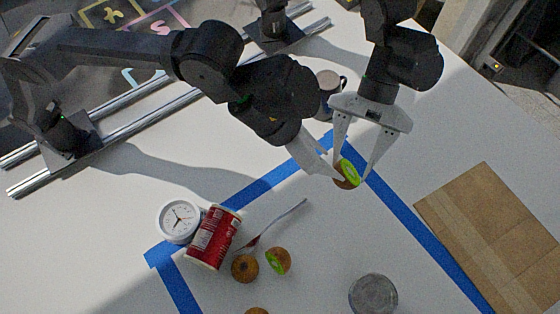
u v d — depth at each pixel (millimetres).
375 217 751
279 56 369
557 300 667
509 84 1854
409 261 709
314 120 864
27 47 441
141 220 753
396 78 506
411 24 1010
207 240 661
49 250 725
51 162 788
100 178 798
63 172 806
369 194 775
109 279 698
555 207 757
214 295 683
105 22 2090
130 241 732
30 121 658
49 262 713
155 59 385
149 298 681
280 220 750
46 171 789
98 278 699
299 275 699
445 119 862
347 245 725
